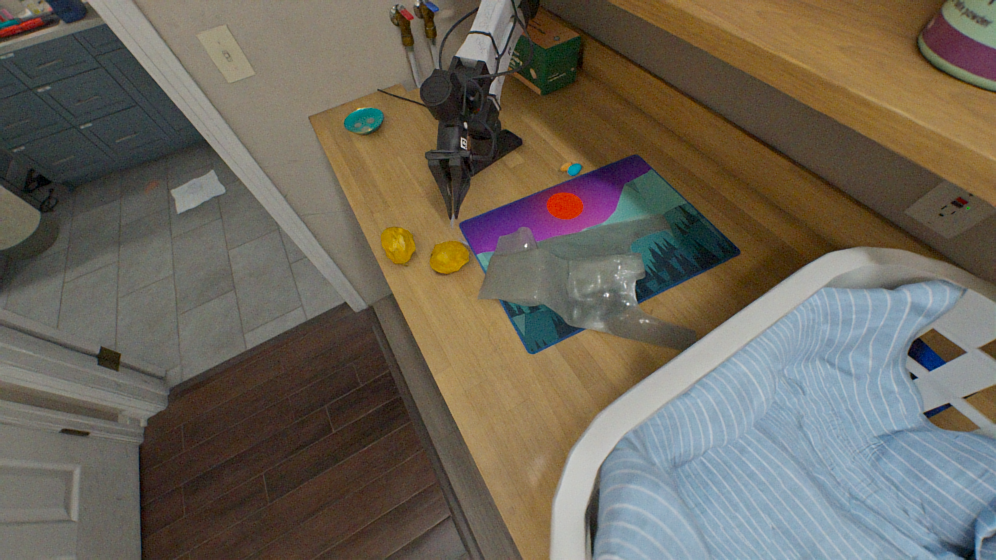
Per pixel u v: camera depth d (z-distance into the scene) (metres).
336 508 1.351
